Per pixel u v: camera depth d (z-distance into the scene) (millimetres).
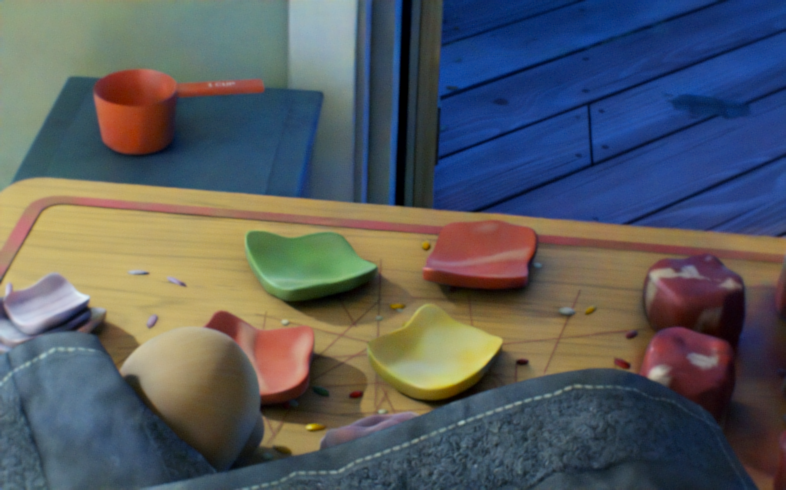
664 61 2944
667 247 619
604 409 453
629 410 455
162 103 1700
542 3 3147
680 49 2989
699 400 508
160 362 477
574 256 613
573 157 2627
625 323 576
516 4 3139
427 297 586
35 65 1942
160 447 459
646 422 454
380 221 629
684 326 553
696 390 507
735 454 482
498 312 580
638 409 457
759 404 539
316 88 1910
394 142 2132
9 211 628
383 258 608
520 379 546
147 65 1932
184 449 461
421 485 458
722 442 481
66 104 1826
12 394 483
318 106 1844
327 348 558
